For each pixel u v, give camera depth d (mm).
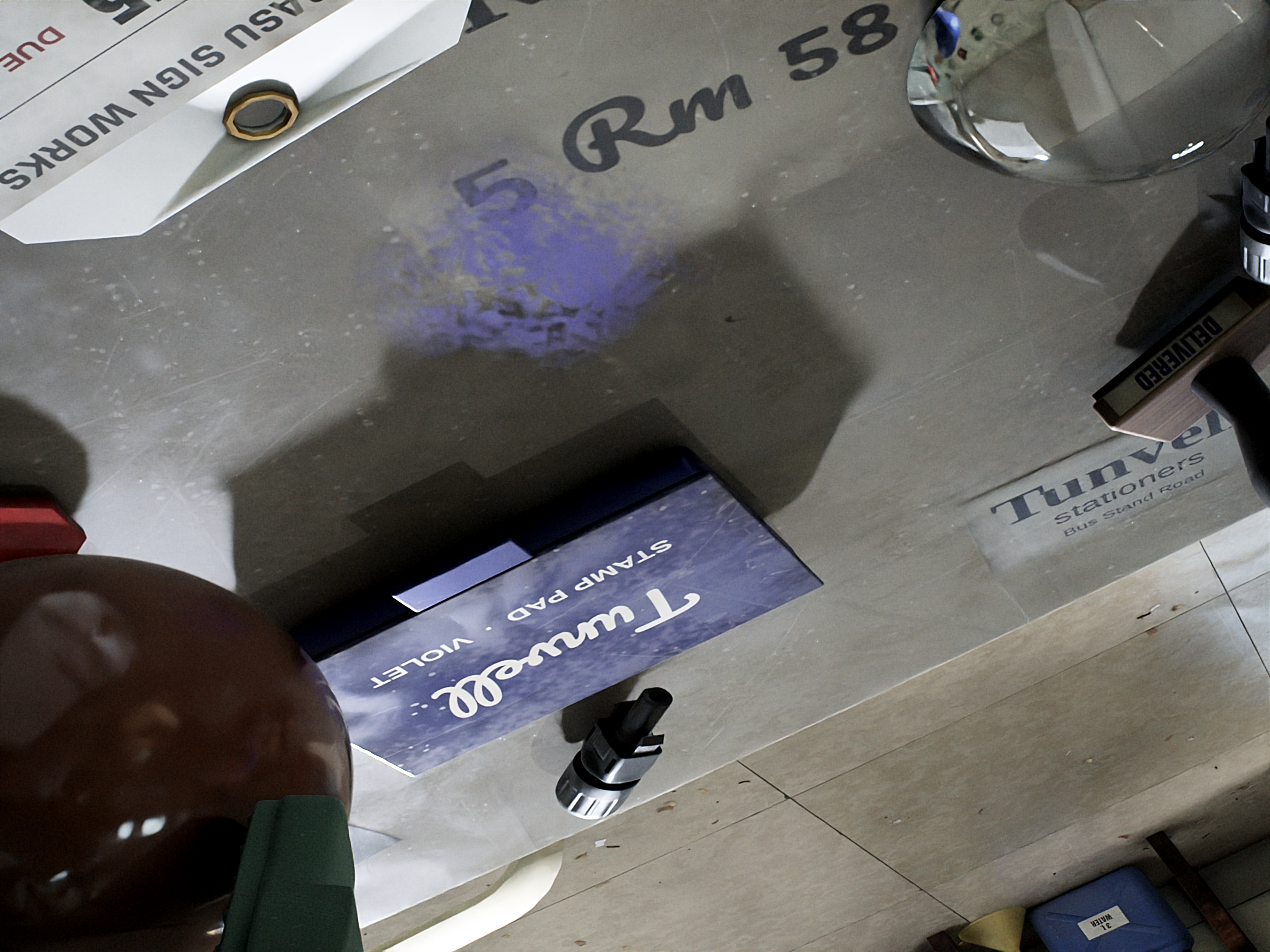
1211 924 3310
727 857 2881
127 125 363
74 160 366
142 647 308
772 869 2974
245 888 266
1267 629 2868
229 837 292
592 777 612
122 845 278
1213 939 3621
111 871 275
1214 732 3128
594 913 2894
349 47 366
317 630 513
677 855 2818
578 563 509
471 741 565
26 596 317
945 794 2957
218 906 289
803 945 3293
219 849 290
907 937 3434
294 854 273
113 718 292
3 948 268
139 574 333
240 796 297
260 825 281
